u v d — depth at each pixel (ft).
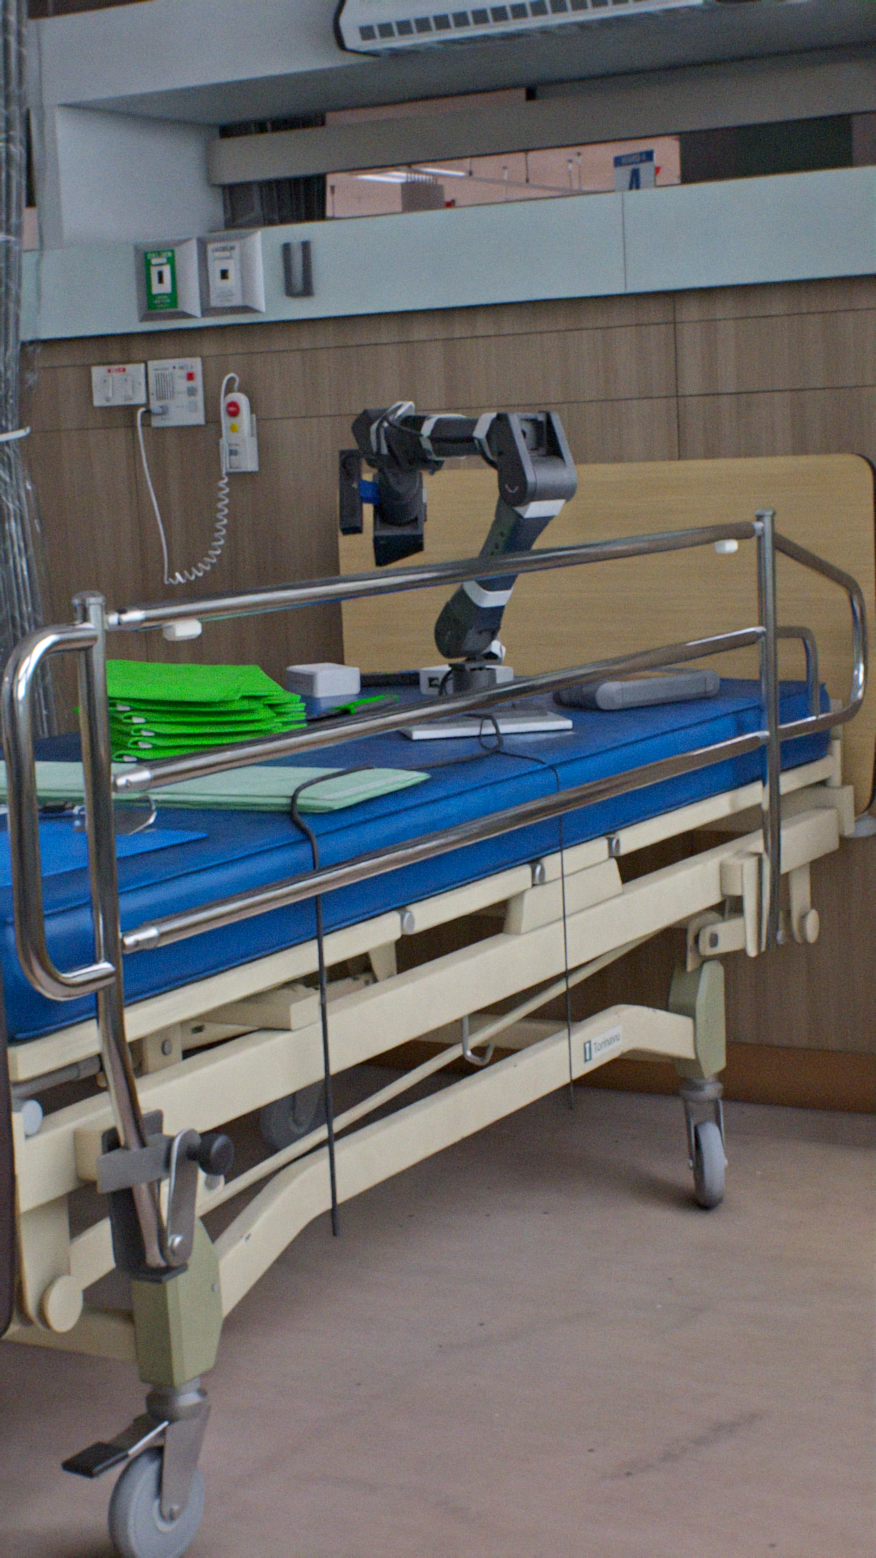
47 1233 7.717
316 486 14.992
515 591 13.960
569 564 9.858
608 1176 12.860
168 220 16.417
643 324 13.791
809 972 13.837
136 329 15.325
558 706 12.179
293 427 15.015
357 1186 9.541
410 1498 9.079
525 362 14.183
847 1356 10.240
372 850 9.015
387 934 9.177
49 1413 10.053
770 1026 14.001
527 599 13.929
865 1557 8.432
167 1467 8.529
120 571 15.805
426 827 9.337
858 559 12.936
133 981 7.826
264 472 15.163
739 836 13.933
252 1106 8.458
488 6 13.378
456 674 11.361
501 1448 9.486
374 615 14.439
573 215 13.764
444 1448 9.512
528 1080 10.701
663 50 14.405
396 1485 9.198
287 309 14.766
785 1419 9.627
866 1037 13.722
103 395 15.605
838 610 13.027
